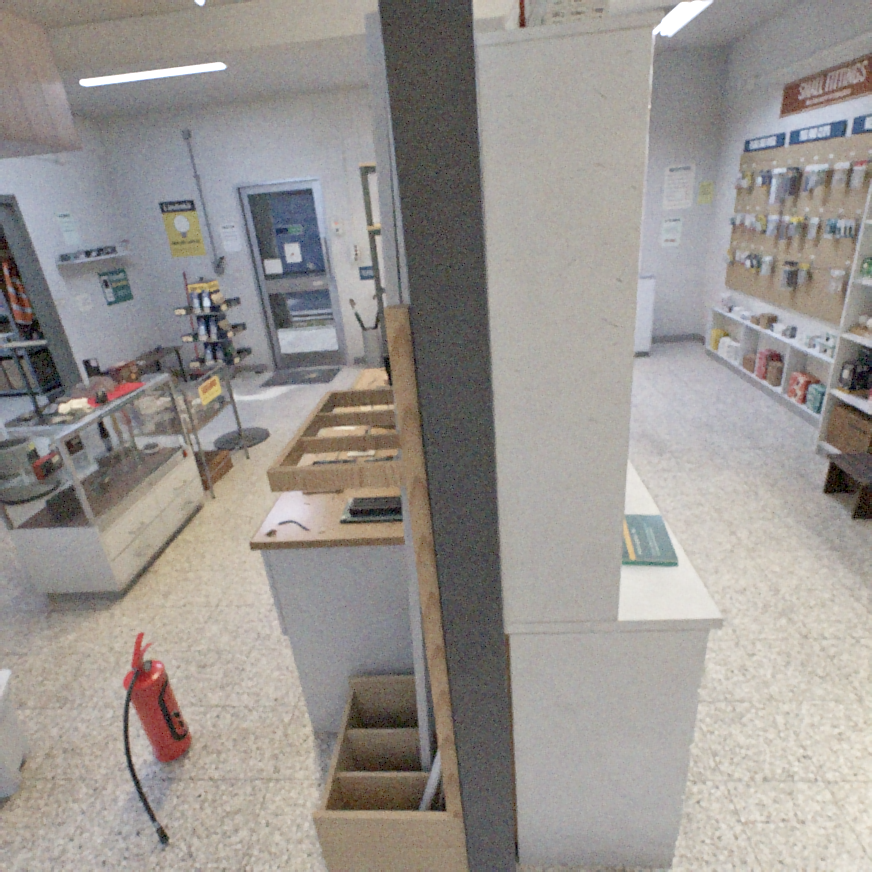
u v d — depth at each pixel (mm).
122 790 1888
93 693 2300
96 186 5819
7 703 1965
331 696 1946
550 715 1316
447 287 821
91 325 5629
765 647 2206
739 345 5213
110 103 5196
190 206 6171
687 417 4390
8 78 2912
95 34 3192
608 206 852
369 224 3063
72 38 3208
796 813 1630
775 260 4456
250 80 4847
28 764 2015
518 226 872
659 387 5082
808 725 1882
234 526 3456
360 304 6506
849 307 3250
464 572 1035
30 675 2428
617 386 970
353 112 5679
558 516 1087
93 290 5687
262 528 1747
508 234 878
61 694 2310
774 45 4485
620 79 783
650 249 6054
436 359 868
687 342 6384
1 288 6252
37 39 3125
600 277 896
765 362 4655
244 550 3194
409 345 880
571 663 1244
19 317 6385
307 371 6693
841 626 2271
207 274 6475
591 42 767
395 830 1411
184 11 3119
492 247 887
